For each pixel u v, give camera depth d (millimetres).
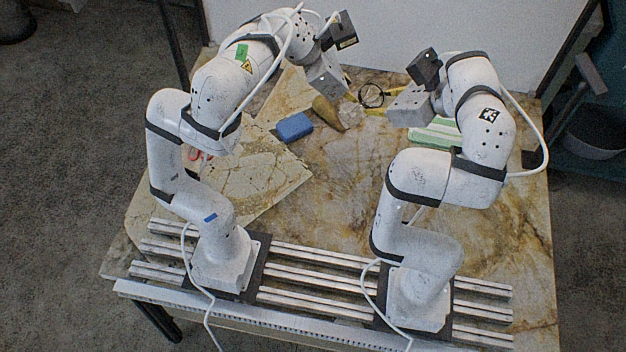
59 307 1833
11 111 2355
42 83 2459
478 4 1297
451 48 1437
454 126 1429
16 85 2449
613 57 1481
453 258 876
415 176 743
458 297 1156
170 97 810
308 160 1366
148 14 2762
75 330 1788
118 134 2289
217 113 746
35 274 1903
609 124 2086
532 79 1472
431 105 982
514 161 1377
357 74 1552
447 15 1345
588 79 1074
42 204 2076
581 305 1874
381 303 1108
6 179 2141
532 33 1337
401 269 1074
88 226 2023
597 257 1987
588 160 1985
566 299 1887
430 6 1332
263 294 1121
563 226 2063
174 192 935
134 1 2824
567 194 2151
